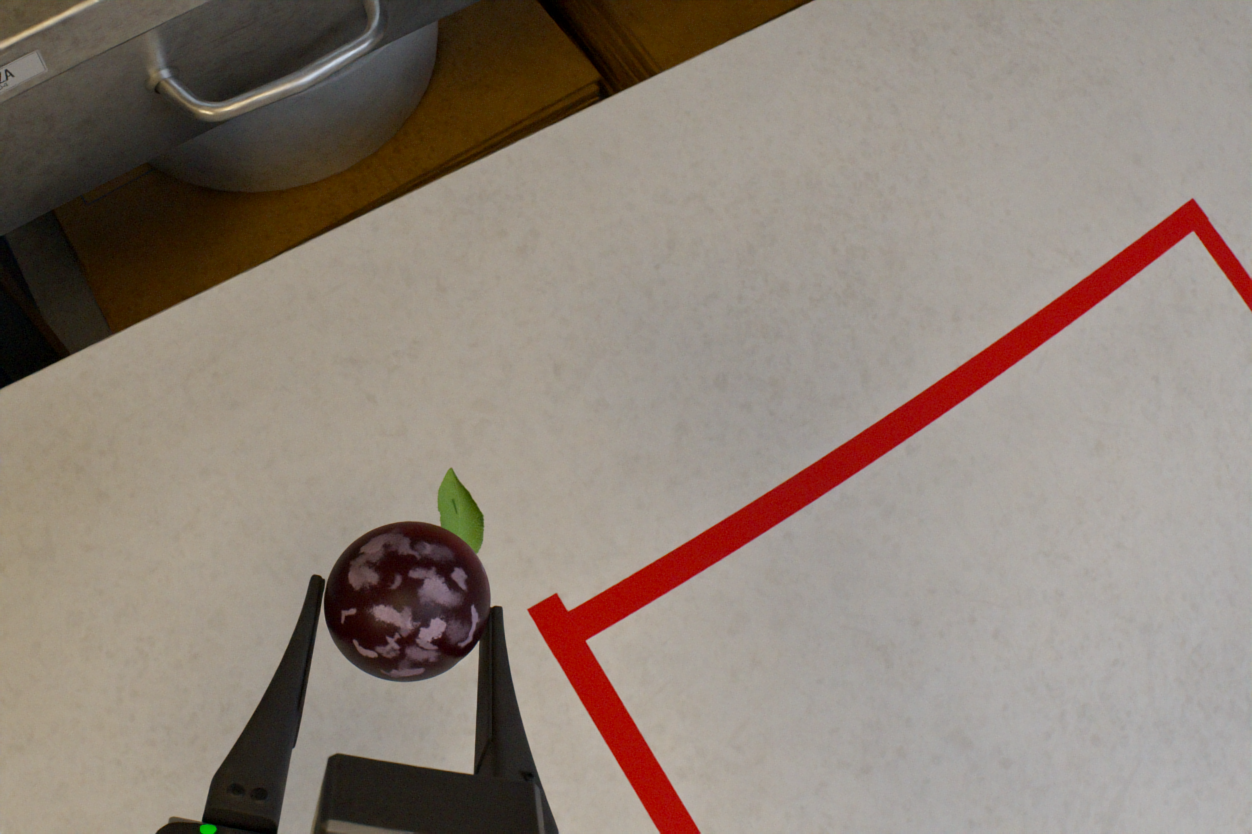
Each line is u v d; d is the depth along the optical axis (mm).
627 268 670
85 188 690
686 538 602
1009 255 662
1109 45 726
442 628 333
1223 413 610
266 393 647
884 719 553
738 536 600
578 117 714
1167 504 590
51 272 1236
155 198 1142
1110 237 664
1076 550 583
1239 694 538
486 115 1167
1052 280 654
